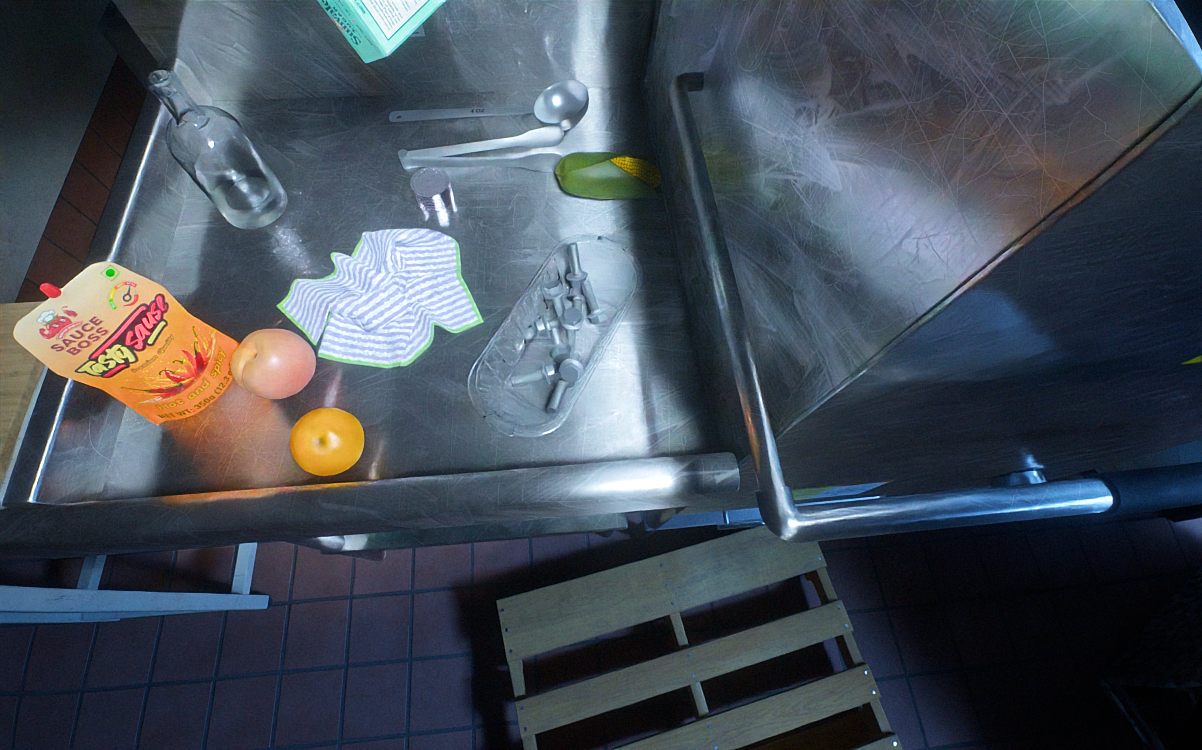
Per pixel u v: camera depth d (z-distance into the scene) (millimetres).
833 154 313
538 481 491
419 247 668
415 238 645
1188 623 1184
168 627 1247
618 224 706
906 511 354
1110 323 267
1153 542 1414
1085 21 165
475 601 1297
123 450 557
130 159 633
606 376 614
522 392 602
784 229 383
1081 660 1287
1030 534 1412
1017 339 276
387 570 1318
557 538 1366
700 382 635
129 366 484
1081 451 634
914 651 1284
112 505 469
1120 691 1199
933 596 1338
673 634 1213
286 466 557
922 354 283
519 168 741
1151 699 1148
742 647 1175
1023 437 506
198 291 641
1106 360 320
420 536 1070
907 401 360
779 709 1128
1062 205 179
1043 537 1410
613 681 1138
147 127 656
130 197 612
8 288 1405
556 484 490
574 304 631
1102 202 173
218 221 685
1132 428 517
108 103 1787
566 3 695
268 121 762
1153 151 152
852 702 1138
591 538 1369
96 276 432
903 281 260
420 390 598
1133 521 1436
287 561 1318
